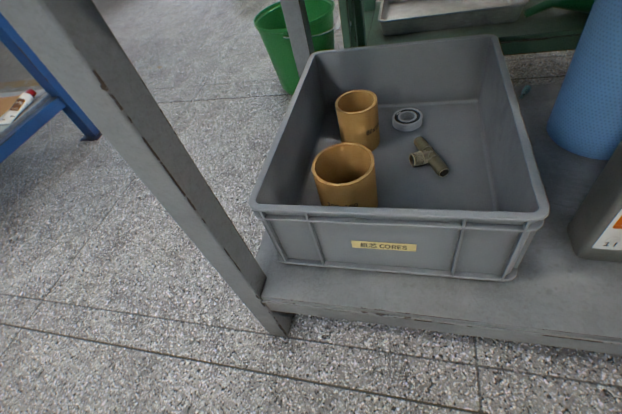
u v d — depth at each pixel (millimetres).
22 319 814
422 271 486
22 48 1080
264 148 1074
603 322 409
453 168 606
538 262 474
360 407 555
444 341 596
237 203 932
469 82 690
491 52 607
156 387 643
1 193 1206
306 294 512
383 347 609
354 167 589
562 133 589
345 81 745
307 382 596
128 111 274
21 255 967
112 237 941
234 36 1763
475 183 574
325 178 588
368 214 402
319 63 724
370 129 637
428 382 559
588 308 422
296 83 1197
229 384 620
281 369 619
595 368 527
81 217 1027
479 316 442
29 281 893
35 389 689
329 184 500
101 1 2924
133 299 788
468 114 695
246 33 1757
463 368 563
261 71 1435
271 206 441
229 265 452
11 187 1219
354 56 697
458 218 375
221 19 1983
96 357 709
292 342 648
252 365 635
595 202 422
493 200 543
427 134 680
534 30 842
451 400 537
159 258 856
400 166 636
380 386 569
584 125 547
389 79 721
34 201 1132
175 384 640
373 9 1154
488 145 610
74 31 229
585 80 515
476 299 457
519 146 433
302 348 637
